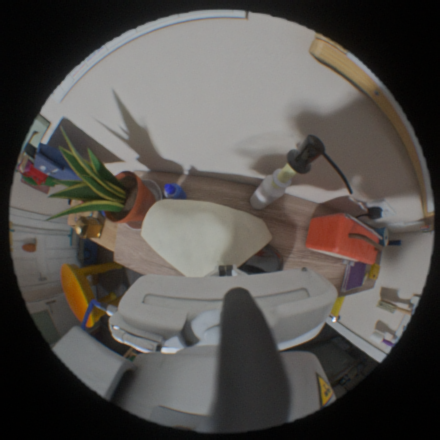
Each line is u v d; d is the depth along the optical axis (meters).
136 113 0.120
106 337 1.117
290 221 0.323
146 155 0.253
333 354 0.652
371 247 0.180
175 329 0.063
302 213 0.325
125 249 0.321
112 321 0.062
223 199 0.331
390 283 0.190
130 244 0.323
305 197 0.320
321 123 0.092
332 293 0.064
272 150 0.179
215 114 0.129
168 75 0.066
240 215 0.261
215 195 0.332
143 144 0.207
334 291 0.066
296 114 0.097
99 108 0.082
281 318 0.059
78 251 1.064
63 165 0.107
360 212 0.264
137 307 0.075
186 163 0.281
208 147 0.208
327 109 0.069
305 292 0.088
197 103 0.112
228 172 0.294
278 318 0.061
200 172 0.321
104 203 0.174
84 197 0.127
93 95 0.051
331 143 0.113
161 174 0.341
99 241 0.445
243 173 0.284
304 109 0.085
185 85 0.084
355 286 0.282
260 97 0.091
